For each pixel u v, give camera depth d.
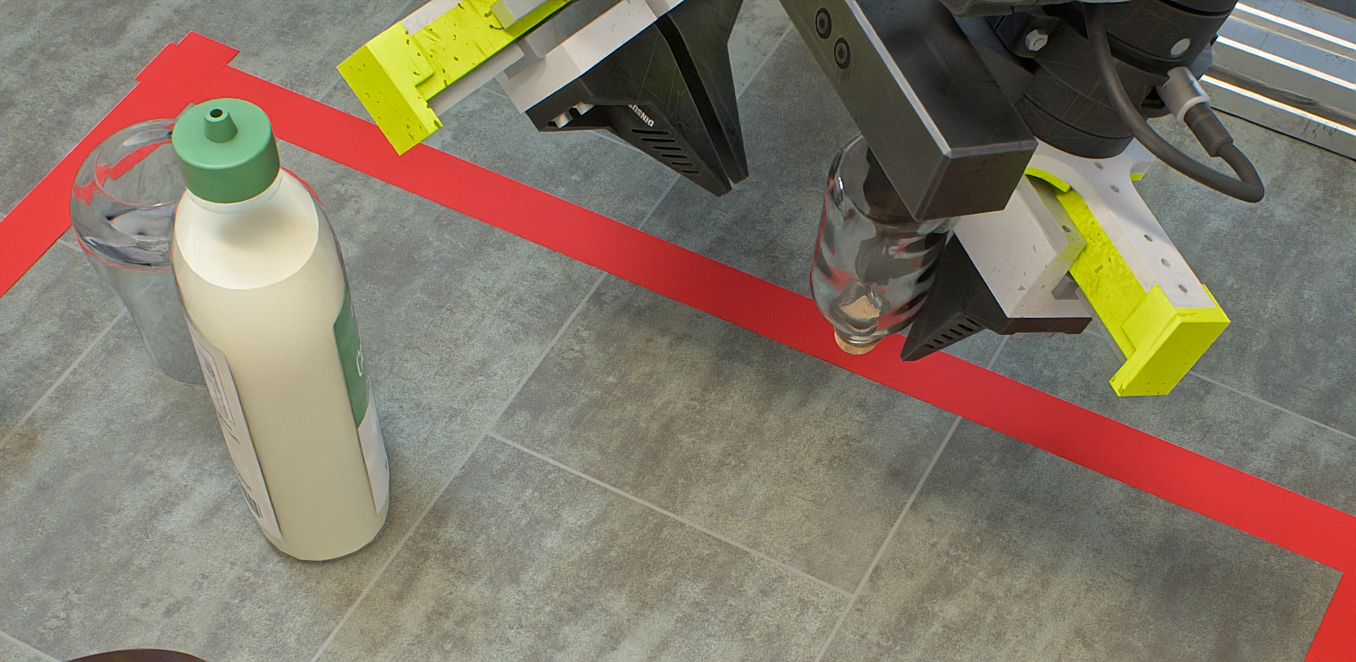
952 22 0.550
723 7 0.675
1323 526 0.793
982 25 0.584
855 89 0.548
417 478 0.794
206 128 0.631
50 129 0.894
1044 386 0.829
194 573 0.766
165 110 0.902
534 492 0.792
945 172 0.522
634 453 0.804
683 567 0.774
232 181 0.632
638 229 0.871
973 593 0.771
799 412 0.818
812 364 0.832
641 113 0.665
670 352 0.833
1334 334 0.849
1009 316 0.615
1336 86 0.880
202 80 0.913
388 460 0.798
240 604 0.759
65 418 0.805
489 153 0.894
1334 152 0.909
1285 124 0.908
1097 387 0.829
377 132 0.898
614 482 0.796
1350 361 0.841
